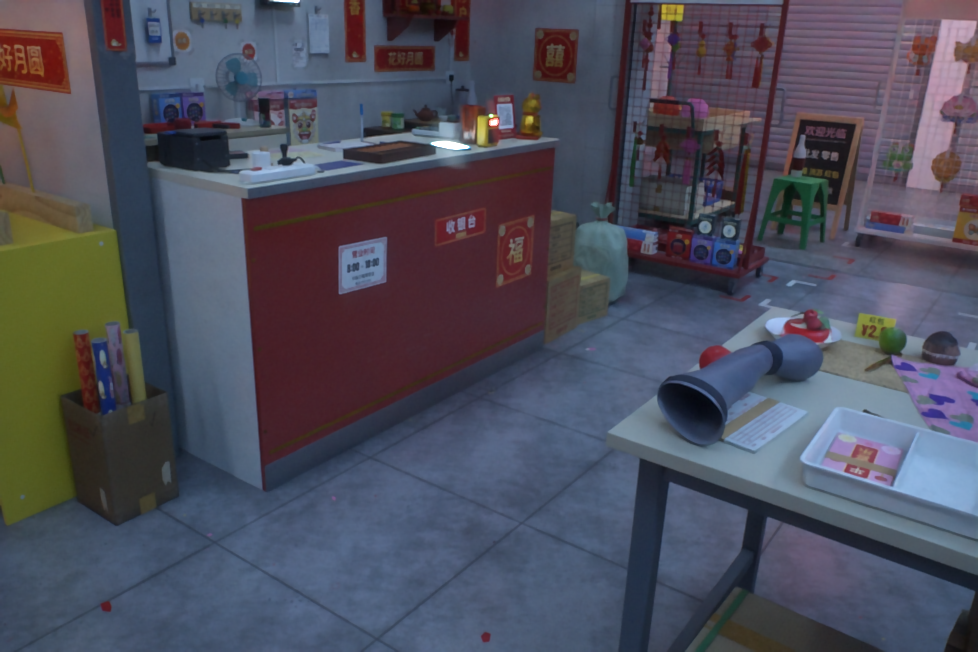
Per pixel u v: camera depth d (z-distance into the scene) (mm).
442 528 2290
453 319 3012
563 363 3463
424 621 1929
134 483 2257
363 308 2594
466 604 1992
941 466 1169
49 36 2220
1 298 2073
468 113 3032
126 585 2012
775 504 1104
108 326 2230
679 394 1270
